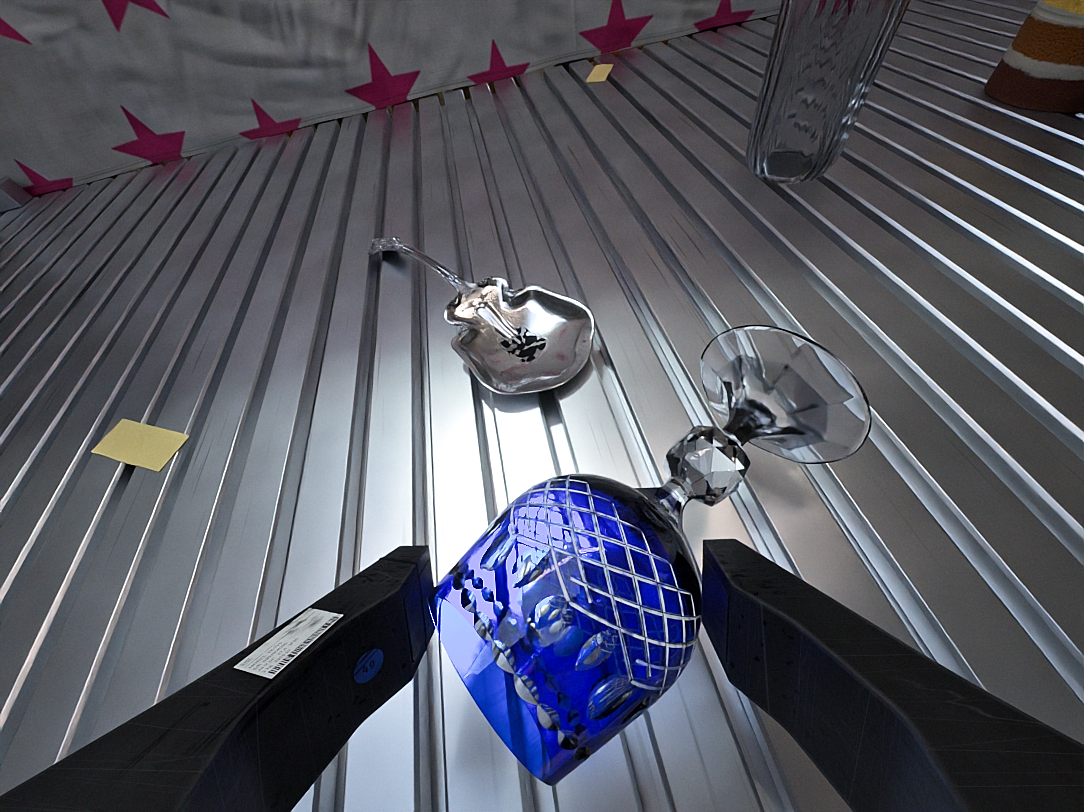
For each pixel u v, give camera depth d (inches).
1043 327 7.26
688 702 4.88
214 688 2.58
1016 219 9.18
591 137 14.55
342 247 13.26
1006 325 7.39
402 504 6.97
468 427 7.73
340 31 17.19
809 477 6.74
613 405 8.13
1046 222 8.81
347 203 14.60
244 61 17.31
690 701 4.88
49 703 5.85
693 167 12.23
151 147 19.19
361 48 17.82
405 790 4.76
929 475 6.03
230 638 6.05
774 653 3.05
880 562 5.65
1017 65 11.48
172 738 2.25
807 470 6.81
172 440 8.58
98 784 2.01
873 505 5.90
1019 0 16.77
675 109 14.86
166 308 11.90
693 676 5.02
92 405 9.66
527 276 10.21
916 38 15.83
